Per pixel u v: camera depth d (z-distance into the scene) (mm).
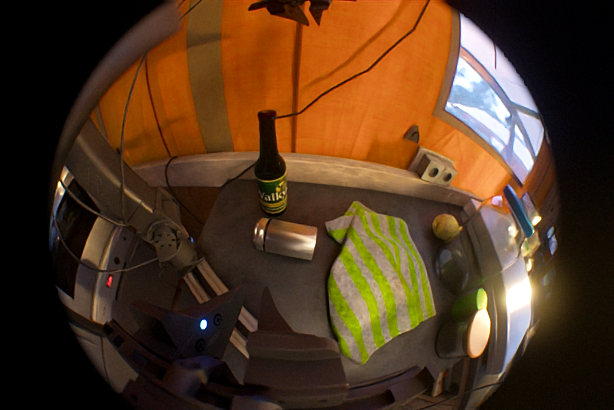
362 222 336
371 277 247
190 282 241
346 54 231
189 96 299
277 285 278
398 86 272
